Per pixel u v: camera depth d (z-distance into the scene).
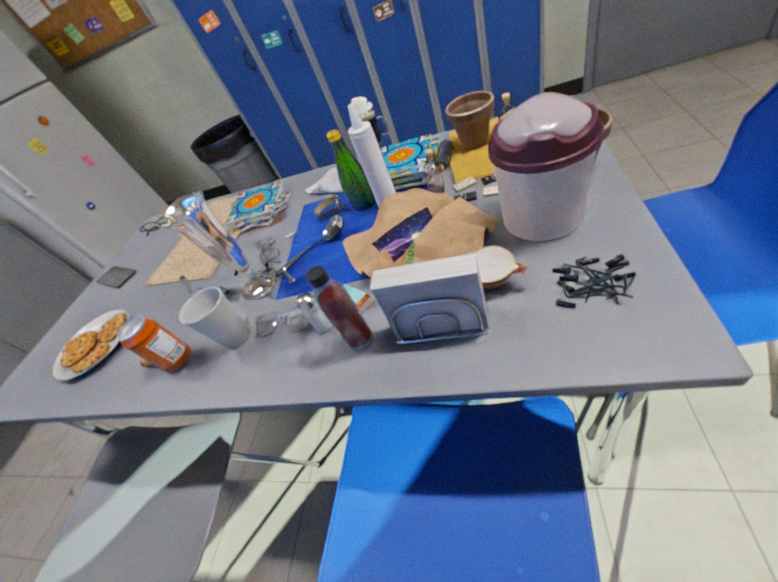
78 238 2.069
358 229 0.807
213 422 0.949
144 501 0.869
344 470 0.727
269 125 2.219
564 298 0.515
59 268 2.097
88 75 2.507
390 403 0.518
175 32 2.256
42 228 1.993
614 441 0.695
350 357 0.575
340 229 0.791
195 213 0.611
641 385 0.412
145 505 0.862
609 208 0.599
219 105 2.590
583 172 0.508
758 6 1.924
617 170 0.653
